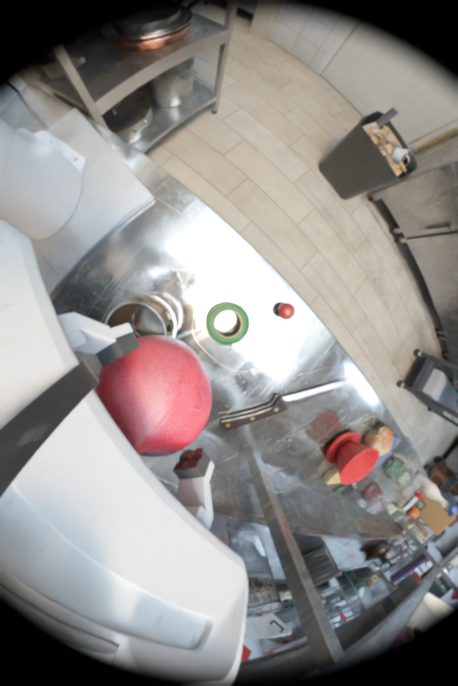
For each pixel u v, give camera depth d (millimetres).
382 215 1214
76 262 259
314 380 399
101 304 296
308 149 1014
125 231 274
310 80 828
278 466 449
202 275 313
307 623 126
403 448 561
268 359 369
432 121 600
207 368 354
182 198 276
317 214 1147
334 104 913
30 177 136
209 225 294
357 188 949
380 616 232
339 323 1369
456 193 572
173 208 278
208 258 308
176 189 270
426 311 1521
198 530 68
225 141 936
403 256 1331
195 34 288
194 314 327
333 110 931
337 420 443
